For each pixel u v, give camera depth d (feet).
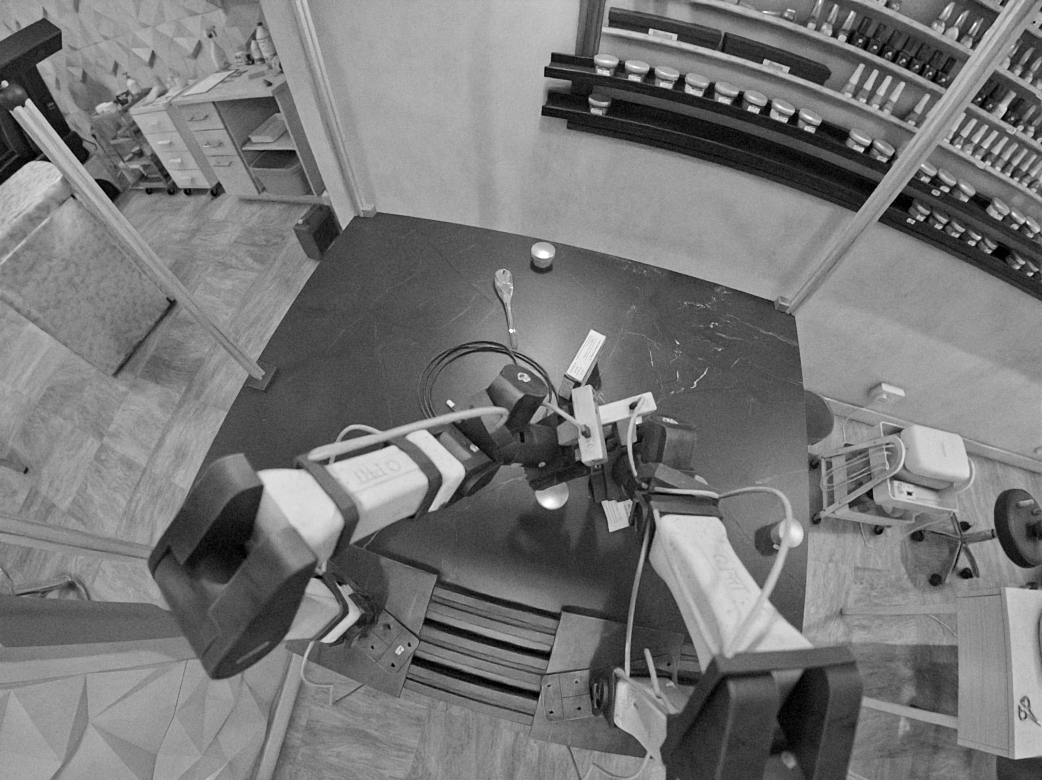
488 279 2.928
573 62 2.542
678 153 3.086
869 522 4.583
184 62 6.258
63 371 5.674
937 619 4.059
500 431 1.341
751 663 0.555
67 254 4.142
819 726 0.499
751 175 3.029
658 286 2.954
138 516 4.577
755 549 2.060
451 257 3.029
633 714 1.065
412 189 4.171
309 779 3.273
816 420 5.048
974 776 2.888
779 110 2.245
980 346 3.501
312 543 0.694
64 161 0.916
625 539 2.098
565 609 1.921
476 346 2.632
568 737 1.497
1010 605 2.078
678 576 0.801
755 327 2.813
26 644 1.690
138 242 1.345
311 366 2.551
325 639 1.212
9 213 3.328
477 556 2.042
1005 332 3.176
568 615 1.777
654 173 3.332
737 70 2.303
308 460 0.845
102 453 4.976
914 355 4.074
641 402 1.539
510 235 3.159
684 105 2.677
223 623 0.576
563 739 1.492
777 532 1.997
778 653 0.573
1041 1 0.719
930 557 4.534
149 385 5.612
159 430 5.242
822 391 5.348
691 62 2.367
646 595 1.954
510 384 1.357
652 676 0.955
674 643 1.705
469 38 2.607
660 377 2.581
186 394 5.564
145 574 4.205
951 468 3.405
